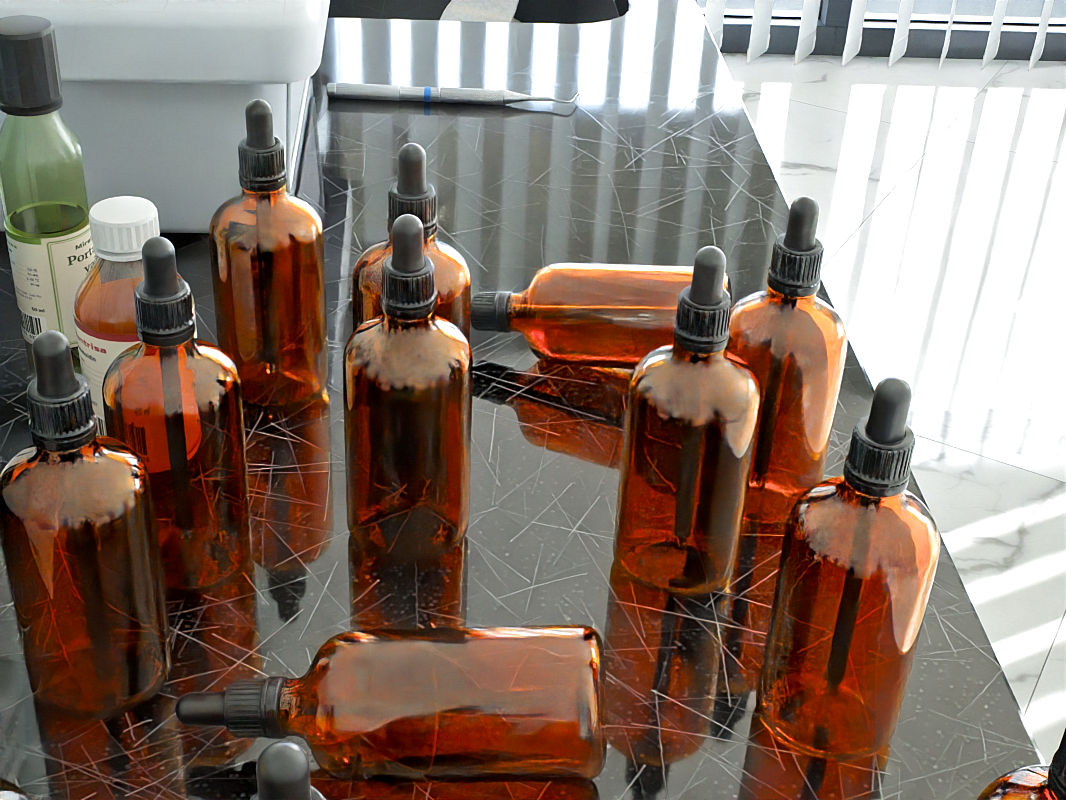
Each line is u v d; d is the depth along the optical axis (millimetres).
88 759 460
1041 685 1780
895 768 471
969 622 533
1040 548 2008
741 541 567
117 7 664
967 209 2926
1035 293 2636
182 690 487
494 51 1019
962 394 2336
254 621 517
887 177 3041
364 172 840
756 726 484
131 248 532
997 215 2908
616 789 459
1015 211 2928
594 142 891
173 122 715
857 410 650
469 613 525
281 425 620
